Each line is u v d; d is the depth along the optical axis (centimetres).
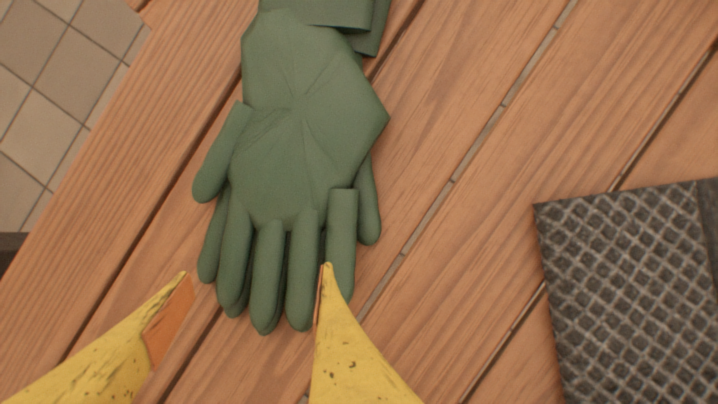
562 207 22.8
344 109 24.6
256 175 25.5
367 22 25.3
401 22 26.9
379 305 26.3
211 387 28.1
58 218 30.8
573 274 22.5
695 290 22.1
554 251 22.9
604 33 24.6
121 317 29.5
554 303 23.0
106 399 12.1
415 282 26.0
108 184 30.2
